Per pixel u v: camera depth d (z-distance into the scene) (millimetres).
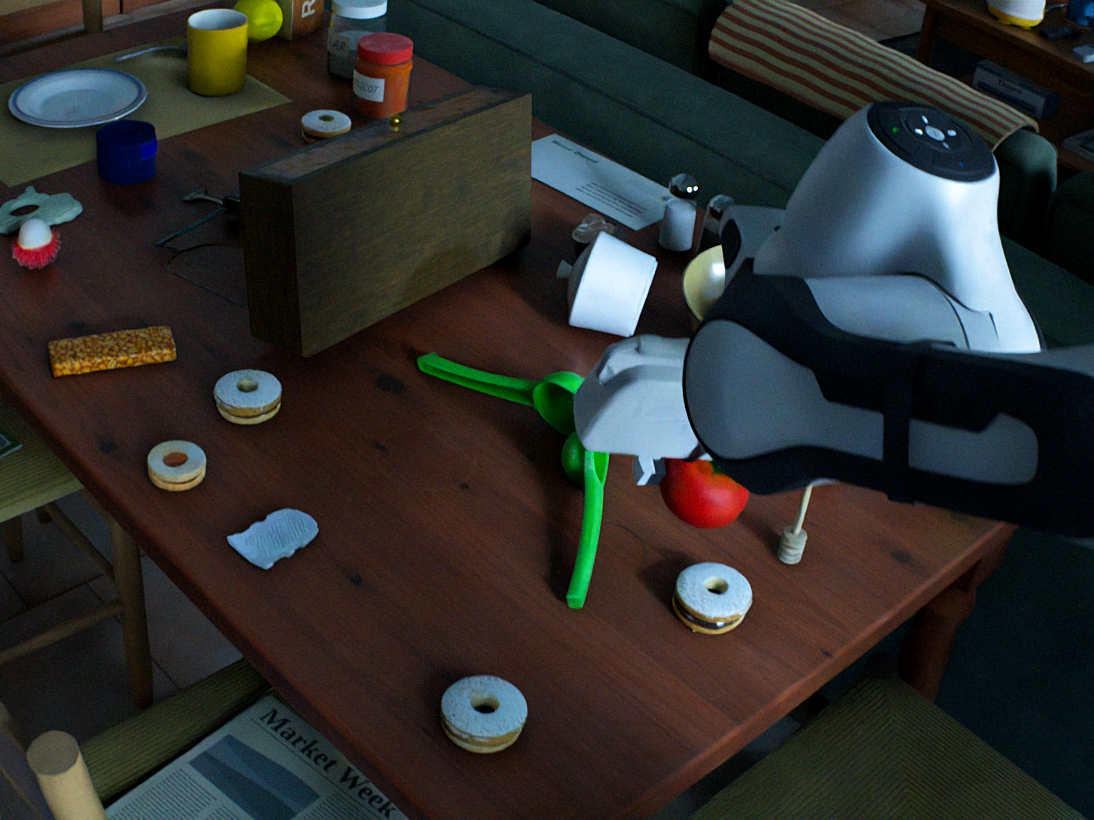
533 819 943
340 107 1777
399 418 1278
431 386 1322
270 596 1082
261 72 1844
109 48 1874
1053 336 1471
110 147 1539
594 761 990
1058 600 1565
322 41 1947
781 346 612
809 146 1729
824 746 1418
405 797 954
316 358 1337
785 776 1382
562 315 1443
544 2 2109
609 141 1832
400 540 1151
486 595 1112
